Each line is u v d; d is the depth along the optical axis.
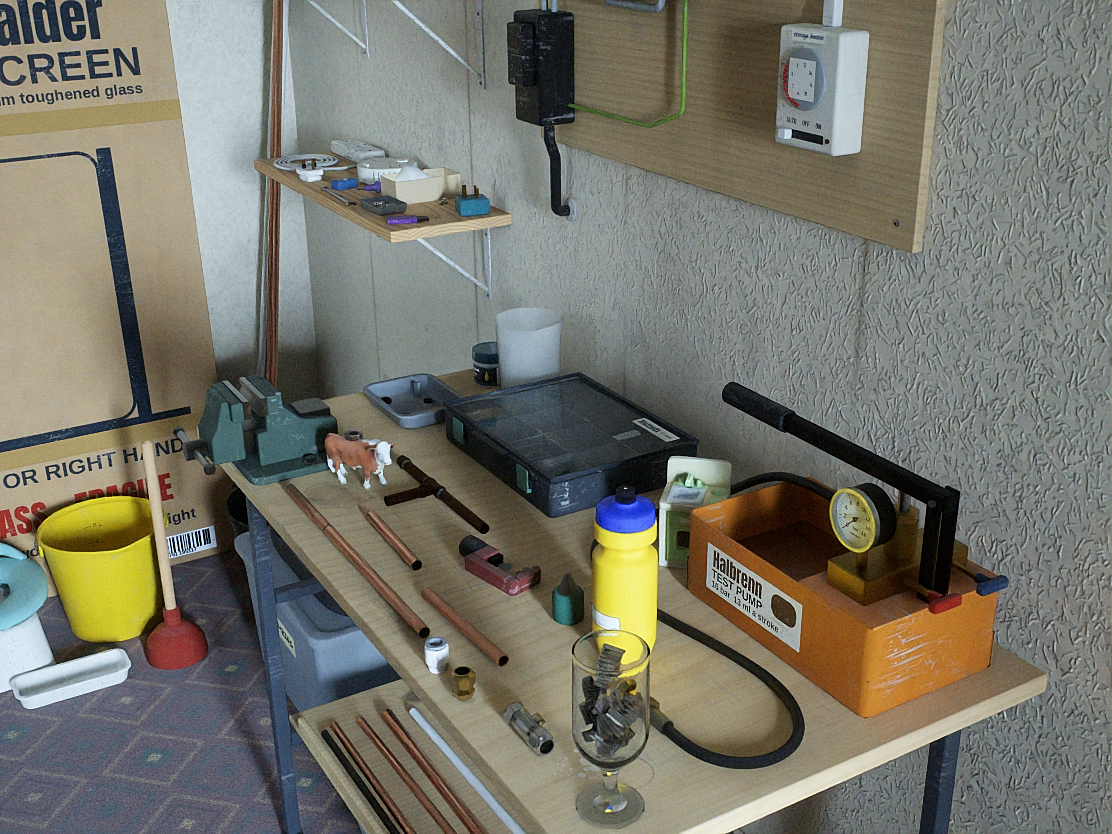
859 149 1.565
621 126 2.005
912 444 1.622
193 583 3.303
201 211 3.265
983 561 1.558
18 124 2.905
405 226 2.329
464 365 2.733
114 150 3.025
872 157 1.555
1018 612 1.527
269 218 3.209
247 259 3.368
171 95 3.057
